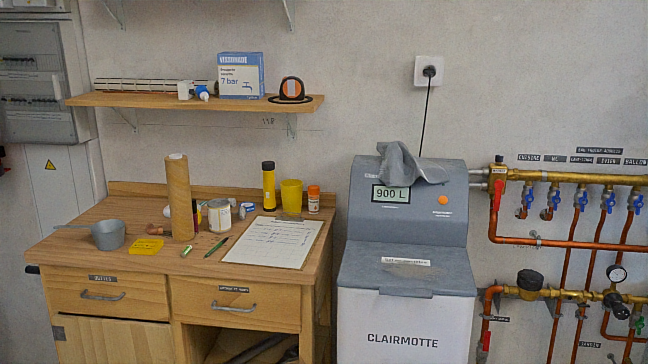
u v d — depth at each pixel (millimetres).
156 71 1629
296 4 1497
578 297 1541
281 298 1324
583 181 1488
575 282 1654
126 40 1610
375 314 1202
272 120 1626
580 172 1499
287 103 1425
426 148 1581
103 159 1763
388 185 1358
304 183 1681
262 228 1514
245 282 1325
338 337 1255
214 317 1376
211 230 1495
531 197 1506
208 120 1658
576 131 1498
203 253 1375
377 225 1368
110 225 1441
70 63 1566
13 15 1570
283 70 1567
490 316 1625
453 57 1481
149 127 1697
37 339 2082
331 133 1611
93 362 1494
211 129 1667
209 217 1485
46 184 1754
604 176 1479
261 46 1553
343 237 1725
